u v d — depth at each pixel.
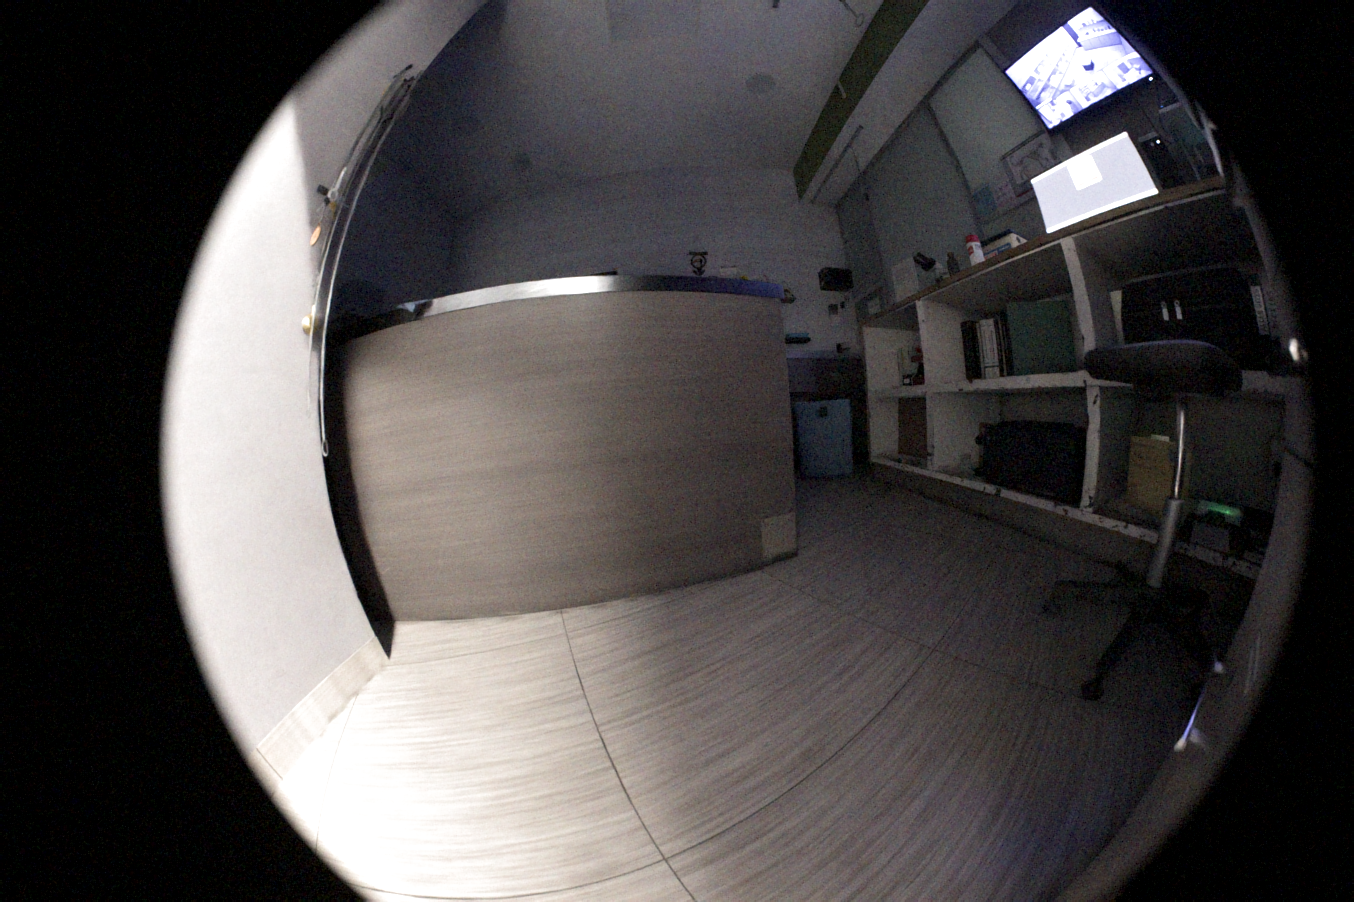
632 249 2.611
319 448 0.299
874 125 1.504
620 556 0.821
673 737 0.388
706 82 1.410
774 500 0.993
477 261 2.333
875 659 0.529
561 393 0.725
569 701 0.444
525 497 0.709
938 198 1.476
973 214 1.261
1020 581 0.638
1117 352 0.267
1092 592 0.383
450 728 0.291
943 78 0.823
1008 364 1.087
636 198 2.528
